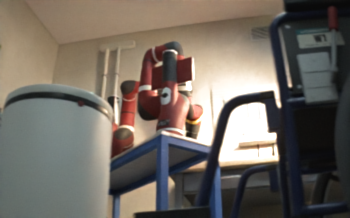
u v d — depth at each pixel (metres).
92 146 1.107
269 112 0.725
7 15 3.010
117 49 3.672
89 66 3.668
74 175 1.029
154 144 1.850
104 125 1.181
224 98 3.182
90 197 1.042
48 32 3.692
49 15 3.487
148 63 2.449
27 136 1.042
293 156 0.677
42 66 3.529
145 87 2.352
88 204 1.028
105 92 3.489
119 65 3.594
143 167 2.250
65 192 0.995
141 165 2.219
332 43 0.747
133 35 3.725
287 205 1.062
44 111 1.078
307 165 1.120
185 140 1.897
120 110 3.226
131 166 2.235
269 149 2.903
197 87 3.309
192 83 3.338
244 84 3.227
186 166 2.123
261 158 2.256
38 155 1.016
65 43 3.879
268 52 3.319
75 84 3.606
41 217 0.941
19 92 1.126
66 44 3.870
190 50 3.500
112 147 2.537
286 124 0.709
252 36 3.417
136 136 3.220
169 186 2.963
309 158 1.081
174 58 2.272
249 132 3.001
